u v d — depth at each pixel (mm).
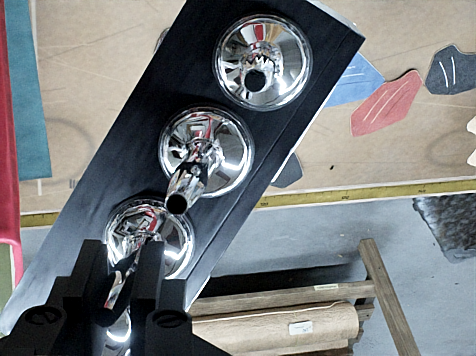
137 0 726
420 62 859
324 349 2632
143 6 732
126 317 307
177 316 226
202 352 217
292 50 278
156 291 230
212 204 301
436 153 979
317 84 288
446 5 808
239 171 290
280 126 292
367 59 839
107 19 734
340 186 988
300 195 982
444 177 1018
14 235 487
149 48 769
